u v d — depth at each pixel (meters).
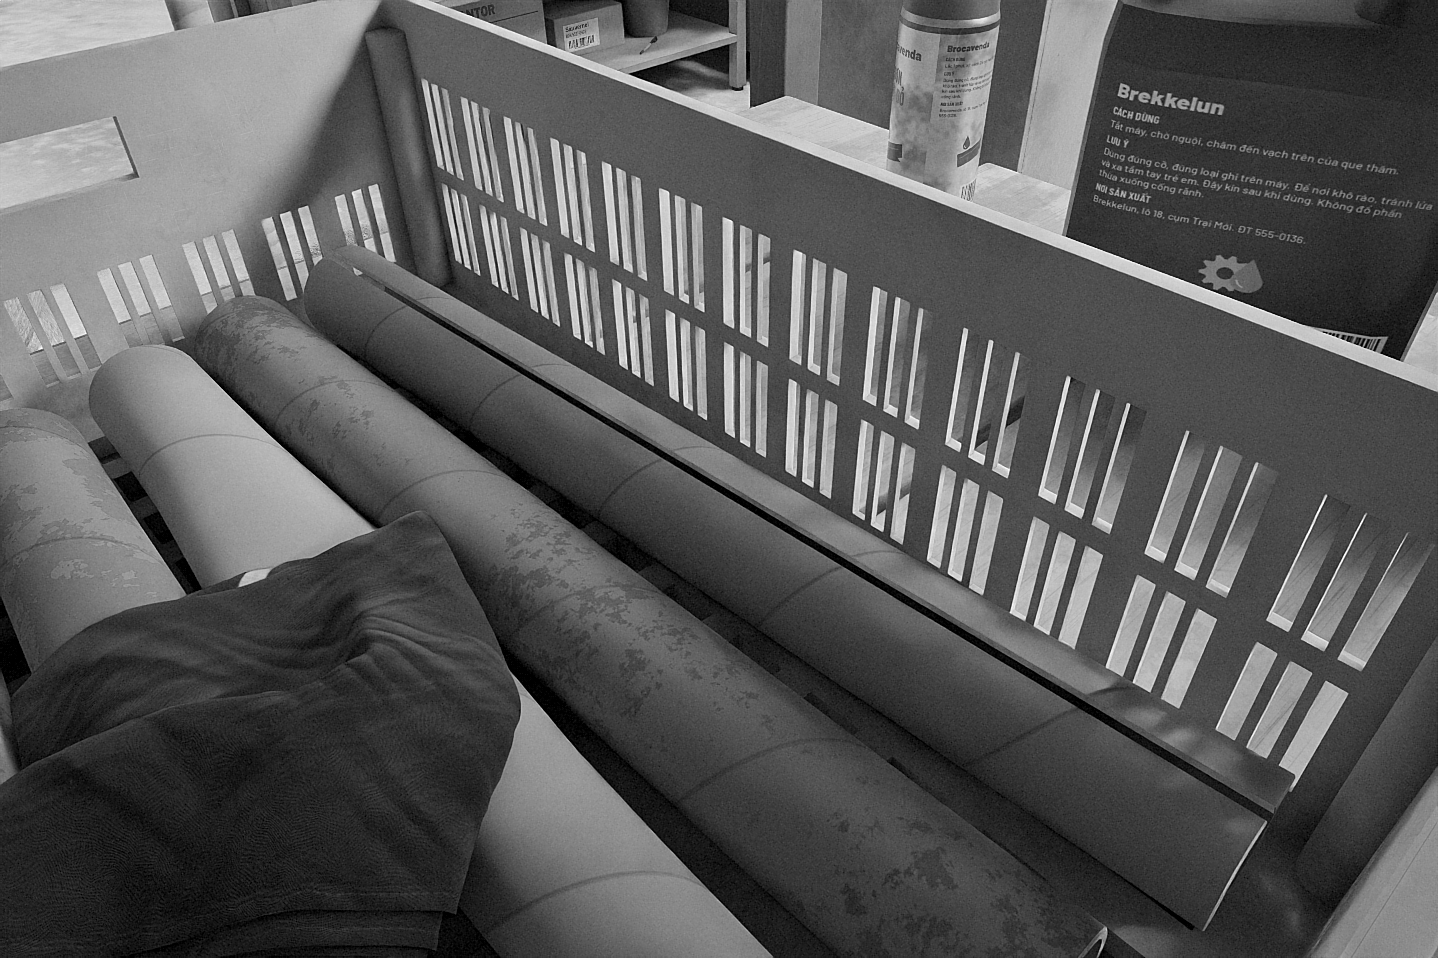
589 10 3.140
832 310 0.416
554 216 0.544
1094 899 0.345
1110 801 0.324
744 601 0.413
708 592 0.433
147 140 0.530
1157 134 0.524
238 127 0.557
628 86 0.450
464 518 0.417
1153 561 0.349
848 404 0.432
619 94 0.456
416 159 0.618
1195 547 0.494
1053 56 1.353
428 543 0.403
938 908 0.286
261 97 0.558
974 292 0.356
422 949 0.277
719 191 0.434
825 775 0.318
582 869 0.295
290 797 0.293
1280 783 0.313
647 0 3.236
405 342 0.539
